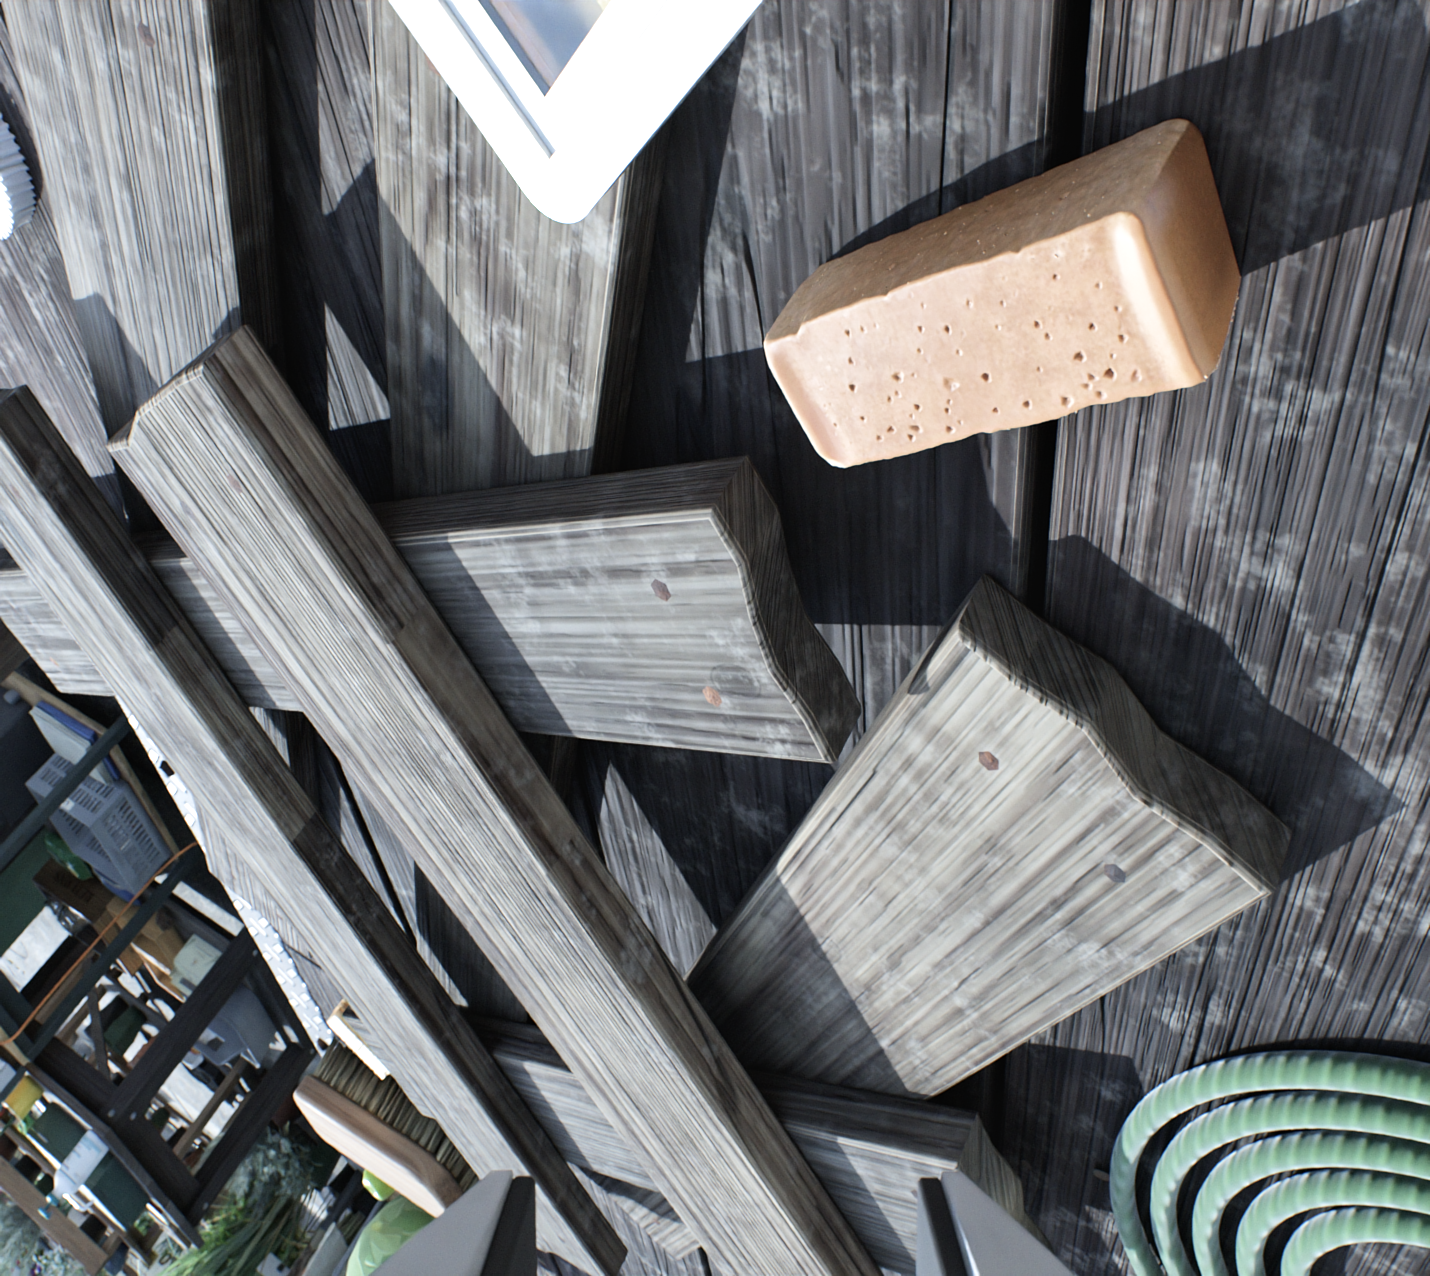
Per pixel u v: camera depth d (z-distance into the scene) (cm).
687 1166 46.4
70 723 355.5
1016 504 26.9
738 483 27.3
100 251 38.2
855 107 23.5
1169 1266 40.6
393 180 29.1
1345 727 25.6
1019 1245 9.0
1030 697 27.3
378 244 34.1
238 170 32.8
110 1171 351.2
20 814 379.9
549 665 34.3
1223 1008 33.0
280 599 36.8
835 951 38.6
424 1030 55.4
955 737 29.5
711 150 25.9
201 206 33.8
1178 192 19.6
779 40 23.6
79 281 40.0
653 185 26.5
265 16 31.3
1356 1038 30.8
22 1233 524.5
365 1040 70.1
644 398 31.5
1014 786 29.4
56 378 50.7
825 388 24.5
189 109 31.5
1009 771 29.2
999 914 32.7
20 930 468.0
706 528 27.1
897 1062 40.6
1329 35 18.6
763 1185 43.1
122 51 31.6
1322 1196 33.8
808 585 32.2
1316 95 19.1
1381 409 21.4
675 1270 76.4
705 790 41.0
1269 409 22.5
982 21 21.2
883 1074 41.6
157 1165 369.2
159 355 40.0
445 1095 59.8
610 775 44.1
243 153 32.6
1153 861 28.2
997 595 28.1
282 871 52.9
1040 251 20.2
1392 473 21.9
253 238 34.8
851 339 23.4
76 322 46.8
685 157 26.4
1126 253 19.4
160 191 34.4
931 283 21.7
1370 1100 31.0
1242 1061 32.9
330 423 41.0
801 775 37.4
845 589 31.5
